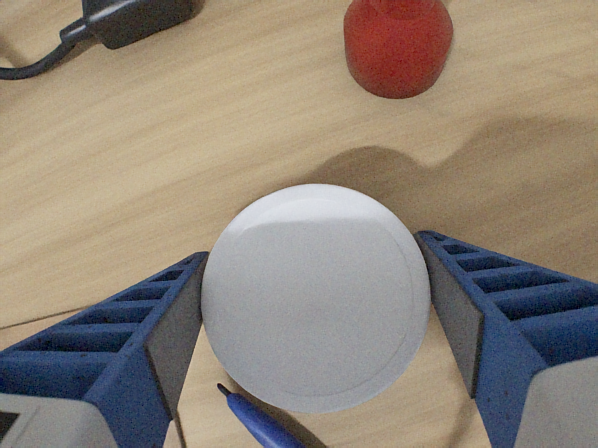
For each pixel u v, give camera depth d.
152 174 0.176
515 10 0.173
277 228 0.108
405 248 0.102
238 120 0.177
